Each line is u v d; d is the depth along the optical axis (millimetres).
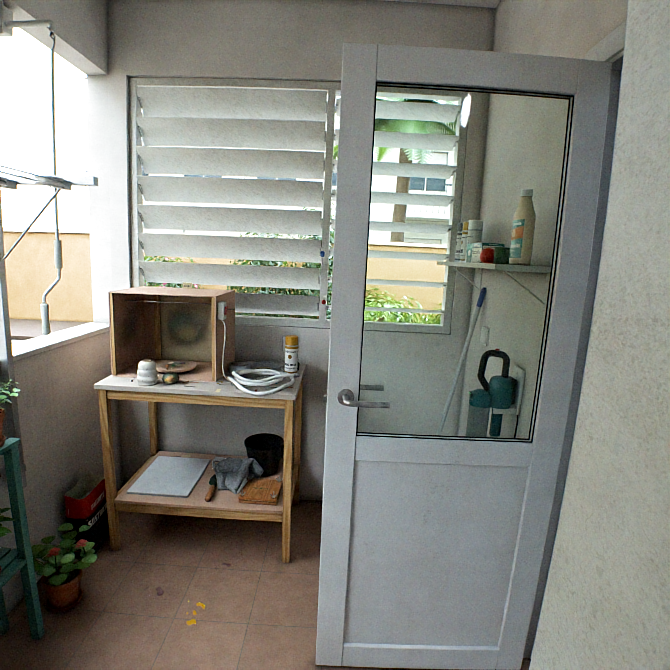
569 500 462
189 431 2491
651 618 324
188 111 2267
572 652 429
